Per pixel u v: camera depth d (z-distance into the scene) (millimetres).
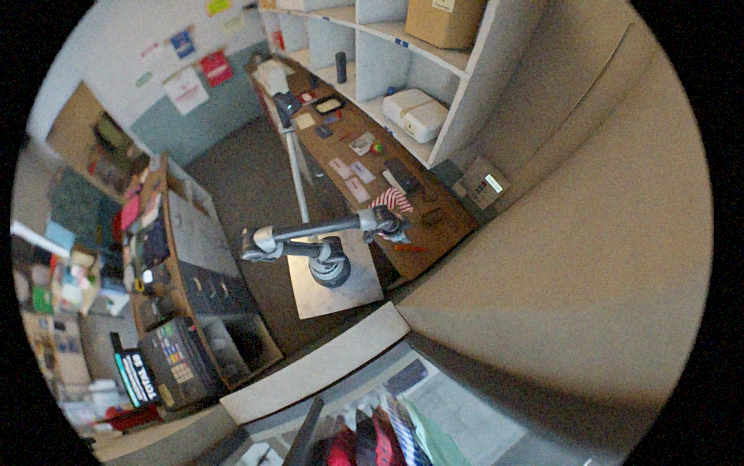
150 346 517
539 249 167
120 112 926
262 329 1474
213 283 1140
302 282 871
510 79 395
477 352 223
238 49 1465
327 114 1255
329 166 1089
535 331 103
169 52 927
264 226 1918
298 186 687
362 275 888
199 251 1173
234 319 1232
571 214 151
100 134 1235
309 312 825
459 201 957
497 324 148
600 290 55
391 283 1745
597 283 60
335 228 432
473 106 425
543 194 342
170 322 616
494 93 422
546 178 454
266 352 1404
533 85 348
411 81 726
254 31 1383
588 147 241
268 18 858
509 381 148
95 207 1066
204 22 928
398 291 1072
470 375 212
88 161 1066
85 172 869
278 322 1599
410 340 530
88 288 817
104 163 1350
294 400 505
